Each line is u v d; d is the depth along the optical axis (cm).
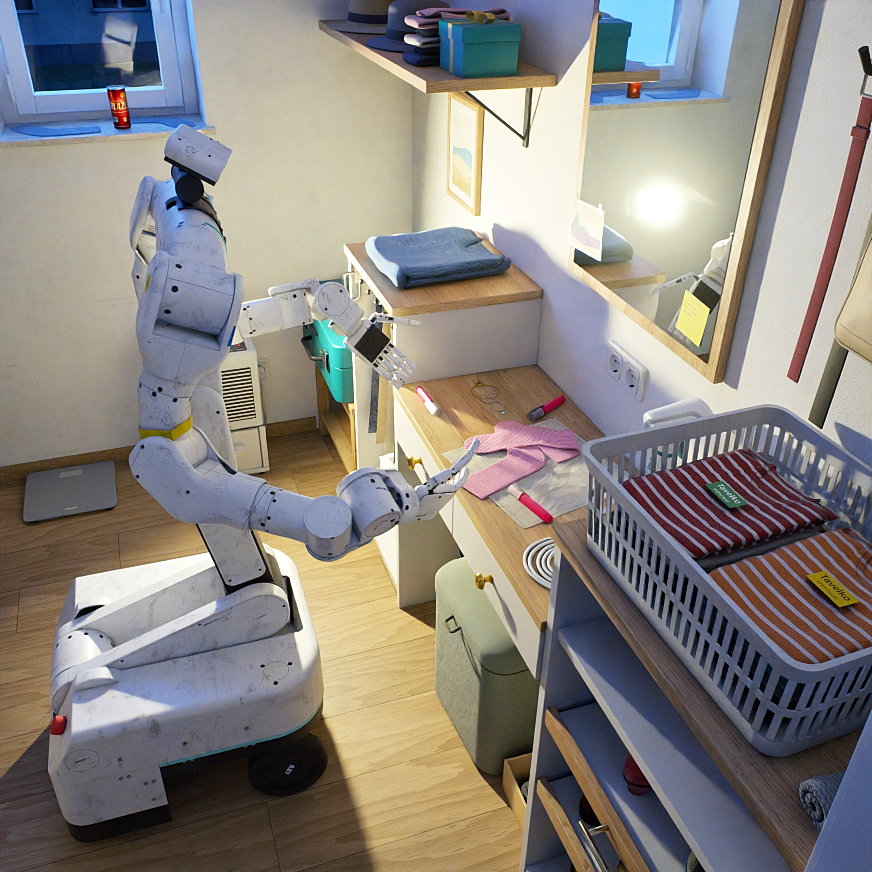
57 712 188.5
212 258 138.5
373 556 279.0
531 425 202.6
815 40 121.5
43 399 301.3
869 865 72.6
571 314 206.3
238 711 183.2
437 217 286.2
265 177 287.8
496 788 207.6
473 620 196.2
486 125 235.4
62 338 292.7
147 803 188.3
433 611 258.2
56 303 286.1
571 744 149.8
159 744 180.7
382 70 282.7
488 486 180.9
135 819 190.1
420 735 220.3
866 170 116.9
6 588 263.8
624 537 119.7
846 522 131.4
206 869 189.4
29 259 276.3
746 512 121.2
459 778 209.8
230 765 211.9
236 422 301.7
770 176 134.6
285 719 189.1
